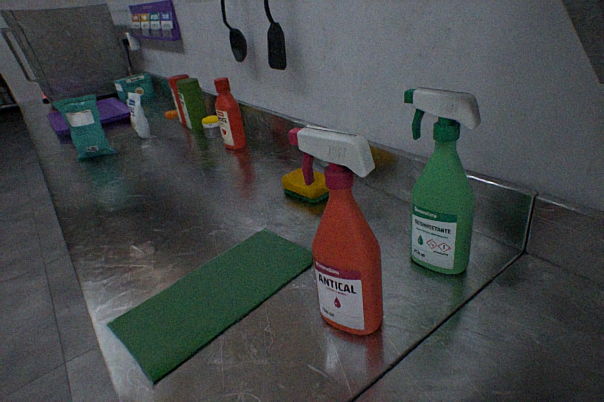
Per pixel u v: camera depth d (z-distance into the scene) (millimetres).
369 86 773
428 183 532
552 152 539
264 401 435
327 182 421
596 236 508
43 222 2750
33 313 1914
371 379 444
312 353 483
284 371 466
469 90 605
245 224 767
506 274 566
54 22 1773
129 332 542
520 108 552
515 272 567
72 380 1538
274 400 435
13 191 3314
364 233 440
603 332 465
